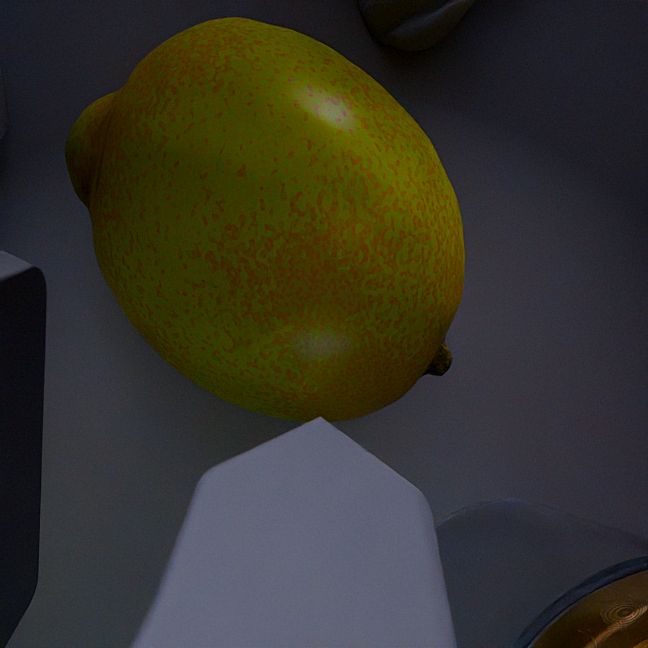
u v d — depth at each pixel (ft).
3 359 0.219
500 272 0.639
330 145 0.392
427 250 0.432
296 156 0.390
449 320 0.480
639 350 0.681
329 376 0.466
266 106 0.385
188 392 0.646
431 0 0.513
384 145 0.405
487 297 0.646
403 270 0.428
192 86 0.387
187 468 0.673
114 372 0.632
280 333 0.440
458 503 0.719
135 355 0.629
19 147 0.560
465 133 0.594
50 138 0.560
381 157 0.403
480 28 0.567
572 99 0.594
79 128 0.444
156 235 0.416
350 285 0.420
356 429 0.678
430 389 0.672
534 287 0.648
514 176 0.611
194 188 0.396
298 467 0.189
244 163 0.389
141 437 0.656
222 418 0.659
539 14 0.568
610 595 0.415
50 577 0.697
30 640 0.720
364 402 0.500
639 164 0.619
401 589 0.169
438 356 0.504
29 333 0.230
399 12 0.530
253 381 0.475
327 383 0.472
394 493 0.209
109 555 0.696
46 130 0.558
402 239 0.420
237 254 0.410
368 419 0.675
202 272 0.420
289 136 0.387
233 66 0.386
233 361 0.463
